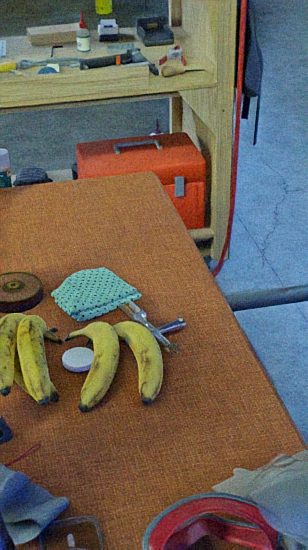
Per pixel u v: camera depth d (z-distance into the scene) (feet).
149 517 3.734
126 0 21.658
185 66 9.816
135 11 20.837
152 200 6.211
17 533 3.668
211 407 4.321
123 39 10.692
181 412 4.295
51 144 14.414
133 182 6.461
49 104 9.270
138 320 4.910
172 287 5.248
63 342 4.805
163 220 5.957
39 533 3.592
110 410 4.320
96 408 4.335
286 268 10.998
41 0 21.815
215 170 9.912
